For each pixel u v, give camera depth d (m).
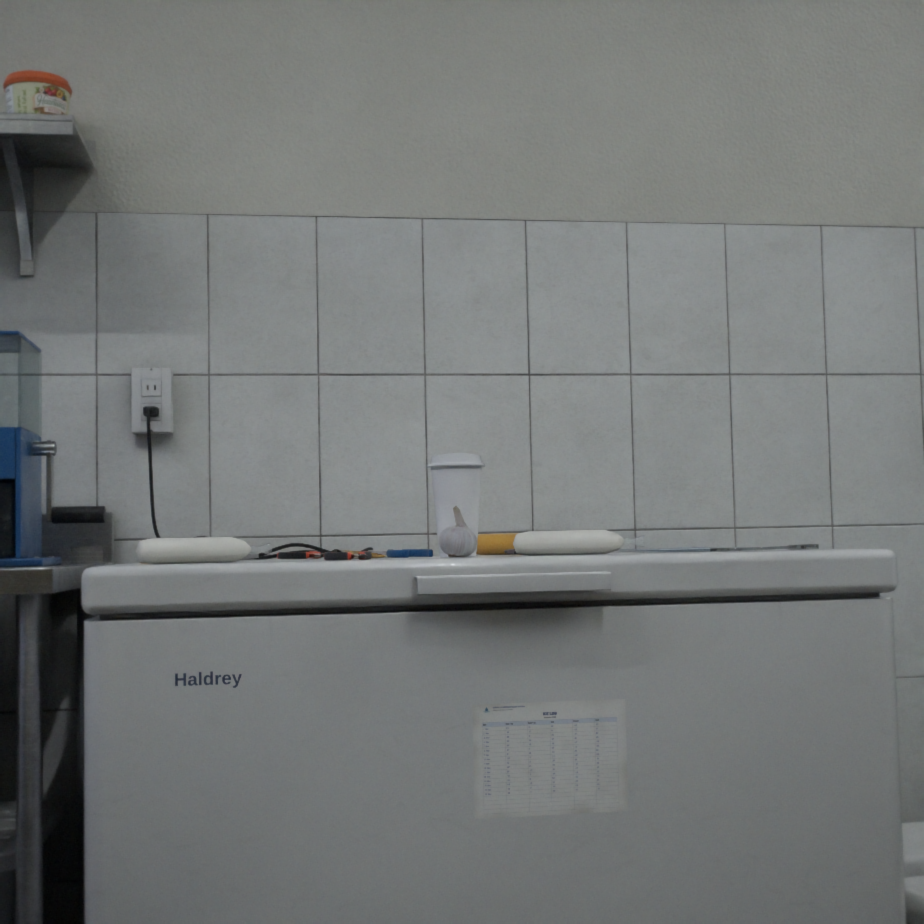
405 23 2.412
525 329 2.409
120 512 2.277
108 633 1.616
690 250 2.468
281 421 2.329
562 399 2.411
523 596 1.696
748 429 2.463
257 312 2.335
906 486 2.504
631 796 1.704
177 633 1.629
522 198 2.424
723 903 1.713
